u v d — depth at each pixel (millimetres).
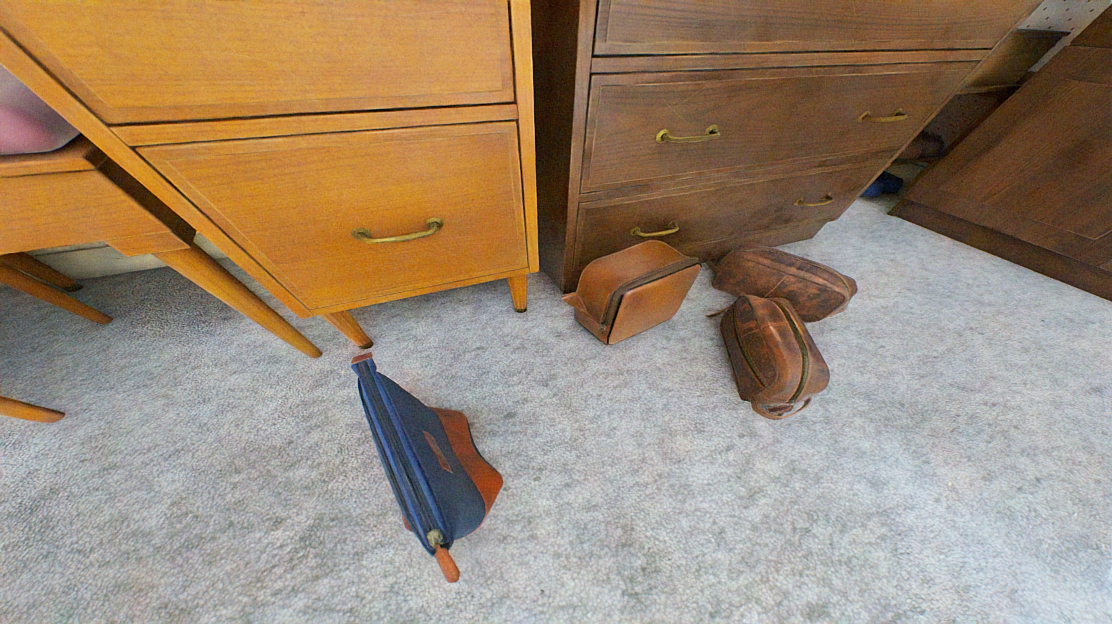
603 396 562
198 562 388
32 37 213
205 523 416
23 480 446
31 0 201
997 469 491
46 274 670
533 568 392
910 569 402
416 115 323
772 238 871
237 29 239
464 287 758
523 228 487
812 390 473
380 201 379
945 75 578
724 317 664
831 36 442
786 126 547
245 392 550
